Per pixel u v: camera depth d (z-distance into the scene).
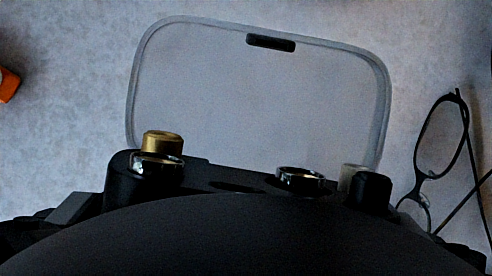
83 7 0.492
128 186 0.168
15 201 0.511
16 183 0.509
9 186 0.508
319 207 0.070
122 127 0.513
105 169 0.517
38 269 0.059
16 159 0.505
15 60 0.492
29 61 0.494
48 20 0.490
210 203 0.069
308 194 0.186
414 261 0.060
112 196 0.171
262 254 0.053
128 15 0.498
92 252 0.059
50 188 0.513
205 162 0.200
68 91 0.502
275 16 0.515
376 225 0.069
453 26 0.537
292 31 0.519
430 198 0.562
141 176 0.170
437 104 0.543
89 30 0.496
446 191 0.563
